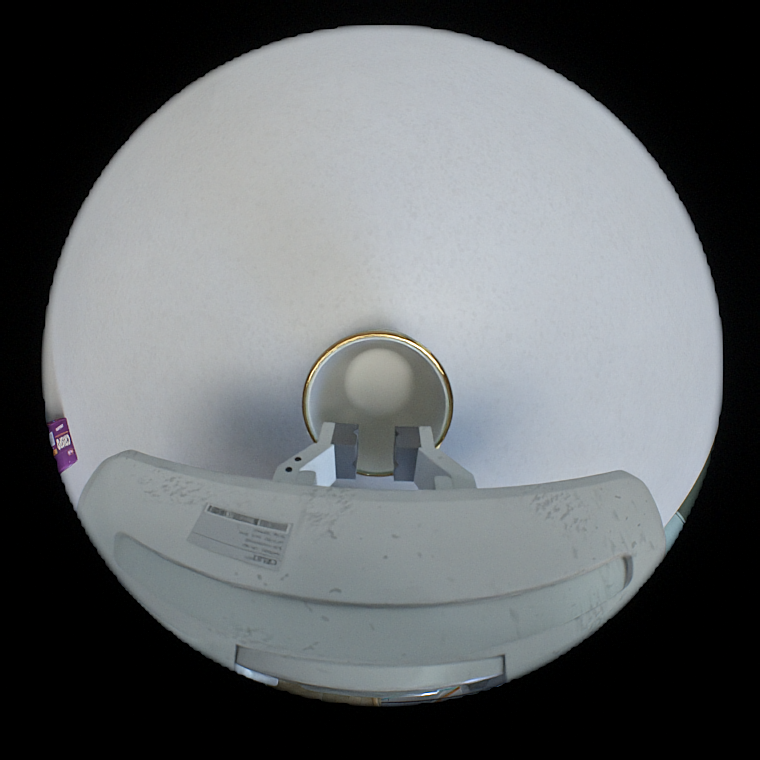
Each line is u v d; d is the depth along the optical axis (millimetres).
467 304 205
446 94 180
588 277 200
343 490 85
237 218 198
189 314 208
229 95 176
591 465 222
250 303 207
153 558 51
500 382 212
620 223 192
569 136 181
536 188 192
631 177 182
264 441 221
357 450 133
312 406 153
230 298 206
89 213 188
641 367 209
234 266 203
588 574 53
